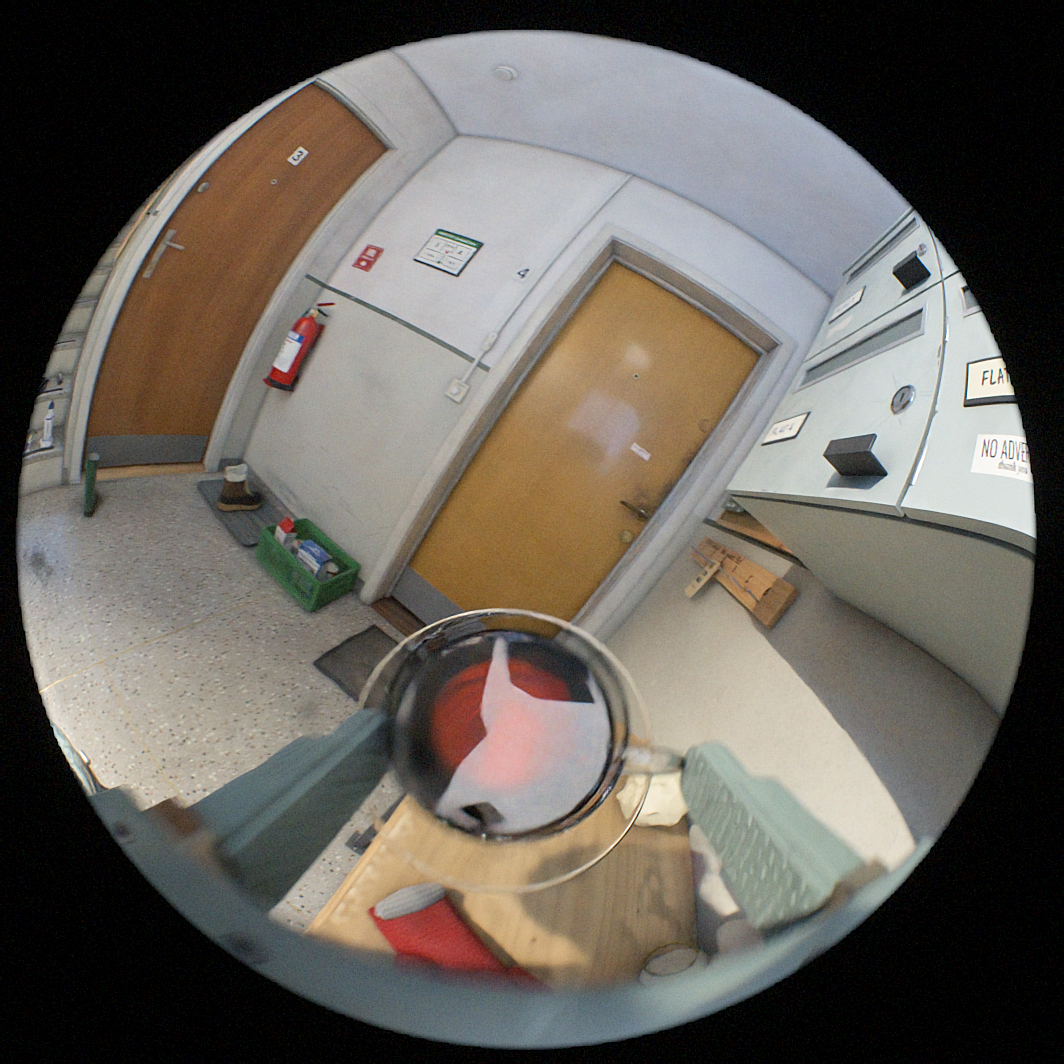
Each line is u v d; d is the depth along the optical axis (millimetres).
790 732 339
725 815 60
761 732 389
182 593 917
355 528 1605
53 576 382
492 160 1170
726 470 1230
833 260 761
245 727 758
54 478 477
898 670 229
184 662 746
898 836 91
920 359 118
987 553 56
